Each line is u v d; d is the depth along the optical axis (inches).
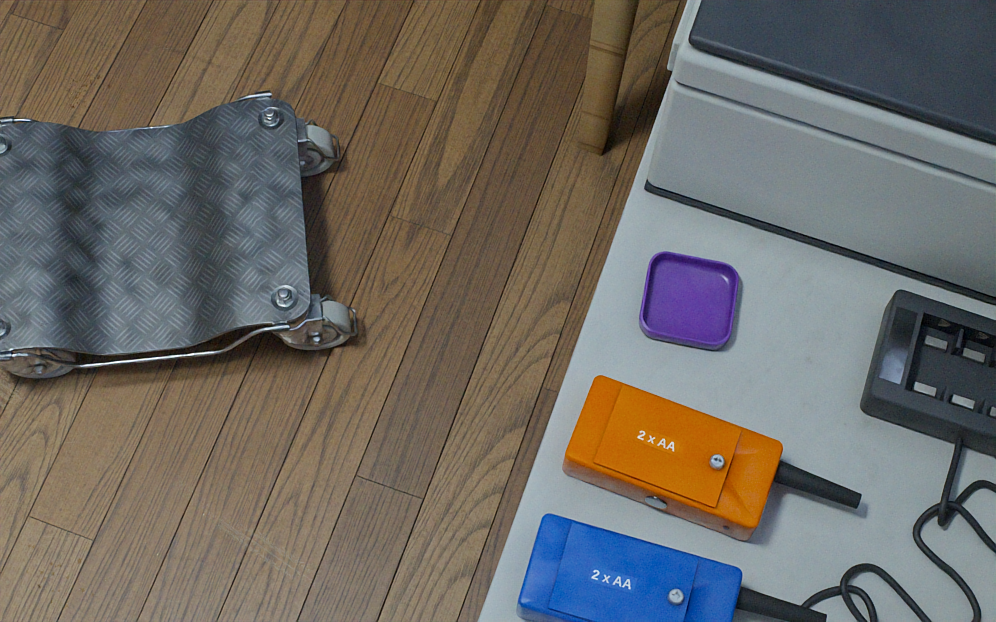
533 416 71.80
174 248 71.14
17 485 69.64
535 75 79.47
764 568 37.50
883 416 38.91
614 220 76.15
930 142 35.37
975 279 39.76
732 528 37.18
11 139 71.52
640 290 40.48
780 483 37.83
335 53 79.67
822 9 35.83
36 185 70.59
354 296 74.05
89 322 69.05
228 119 72.35
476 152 77.49
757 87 35.84
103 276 70.35
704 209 41.52
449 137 77.80
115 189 72.33
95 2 80.57
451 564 68.79
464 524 69.57
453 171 77.00
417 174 76.88
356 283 74.32
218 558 68.57
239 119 72.28
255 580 68.21
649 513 37.99
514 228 75.79
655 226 41.27
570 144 77.84
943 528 38.04
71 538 68.71
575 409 39.06
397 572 68.57
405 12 80.84
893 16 35.82
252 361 72.50
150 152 73.20
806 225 40.32
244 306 68.39
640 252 40.93
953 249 38.90
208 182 71.56
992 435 37.85
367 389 72.10
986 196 36.44
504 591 37.08
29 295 68.28
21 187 70.49
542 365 72.86
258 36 79.96
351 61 79.50
